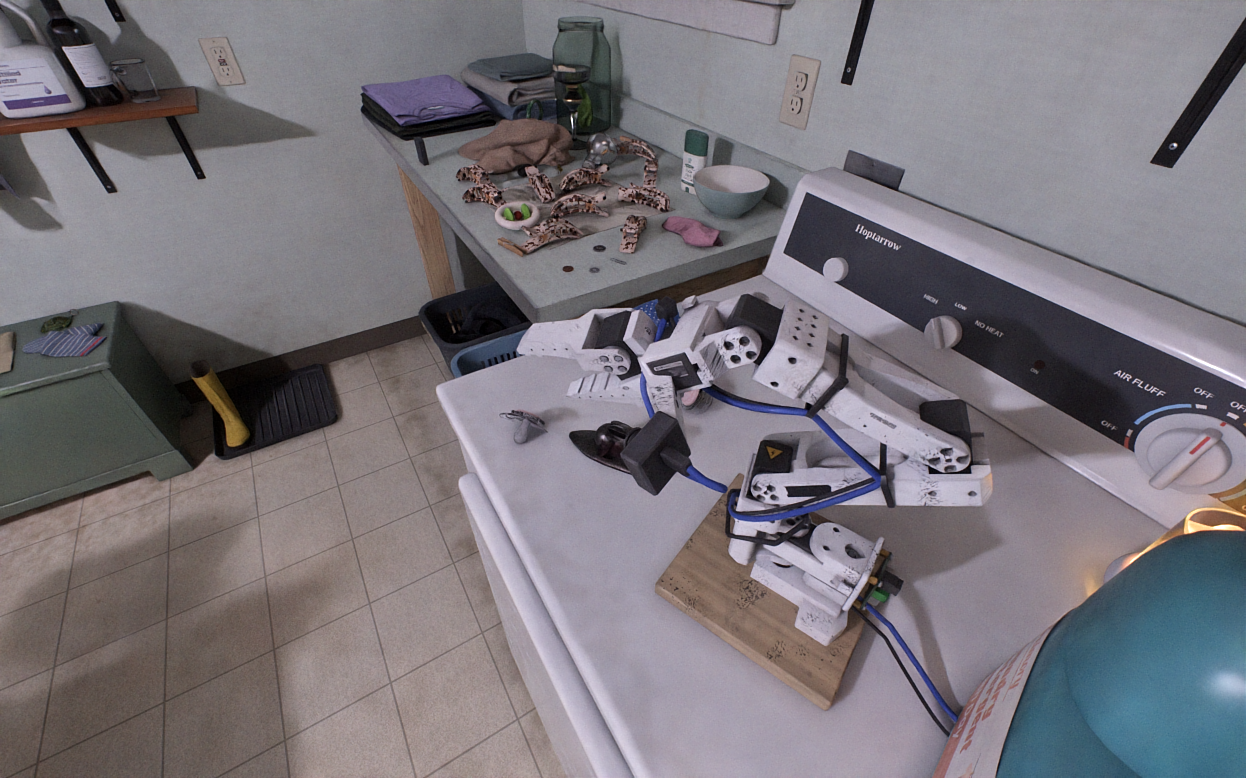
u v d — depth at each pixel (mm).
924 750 380
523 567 563
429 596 1414
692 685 410
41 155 1397
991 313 616
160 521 1580
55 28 1192
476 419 626
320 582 1440
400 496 1657
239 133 1583
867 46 847
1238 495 478
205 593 1414
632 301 969
